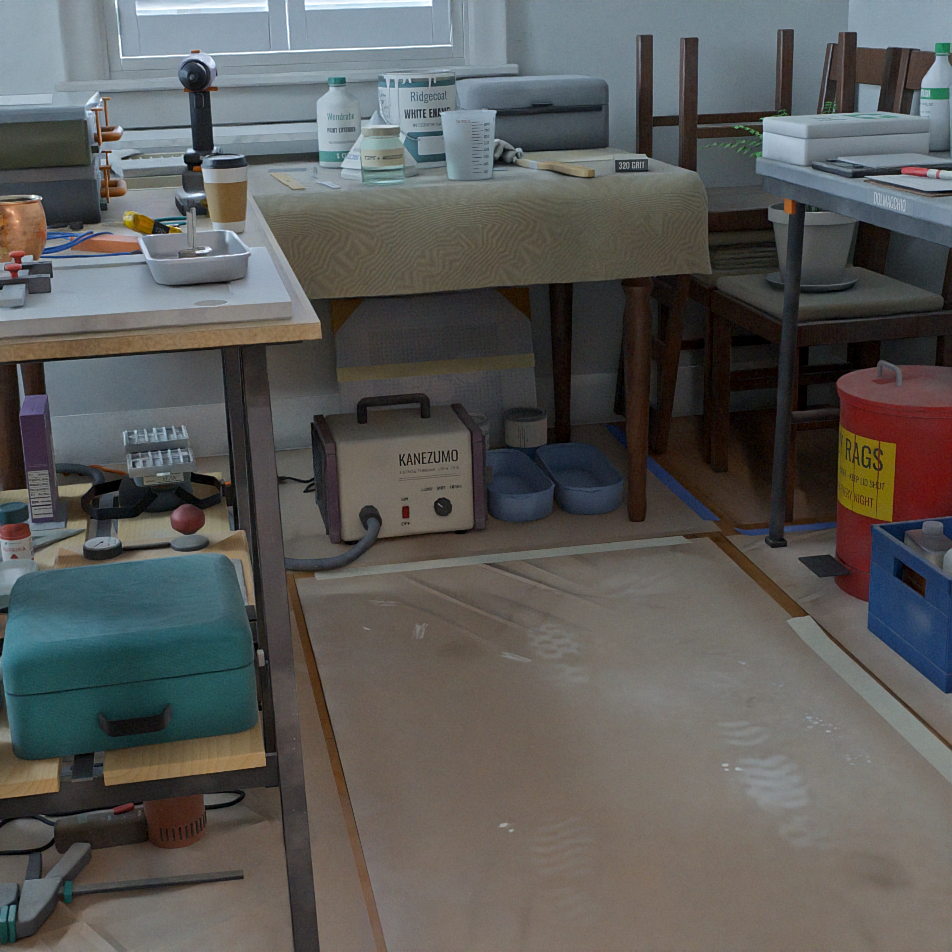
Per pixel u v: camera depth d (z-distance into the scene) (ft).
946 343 10.757
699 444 12.761
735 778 7.351
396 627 9.238
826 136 8.995
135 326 5.095
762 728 7.837
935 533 8.532
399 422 10.806
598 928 6.208
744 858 6.674
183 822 6.863
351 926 6.274
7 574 7.355
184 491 8.571
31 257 6.094
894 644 8.670
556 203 9.807
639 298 10.412
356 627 9.256
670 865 6.638
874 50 11.888
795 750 7.601
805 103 13.049
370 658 8.816
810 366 12.188
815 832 6.861
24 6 11.586
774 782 7.302
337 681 8.532
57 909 6.457
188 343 5.067
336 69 12.184
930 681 8.303
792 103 13.026
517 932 6.199
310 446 13.004
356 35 12.157
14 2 11.563
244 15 11.942
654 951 6.048
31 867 6.631
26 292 5.564
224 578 6.383
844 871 6.552
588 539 10.619
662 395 12.028
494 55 12.357
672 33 12.642
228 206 7.061
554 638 9.009
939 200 7.467
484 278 9.841
